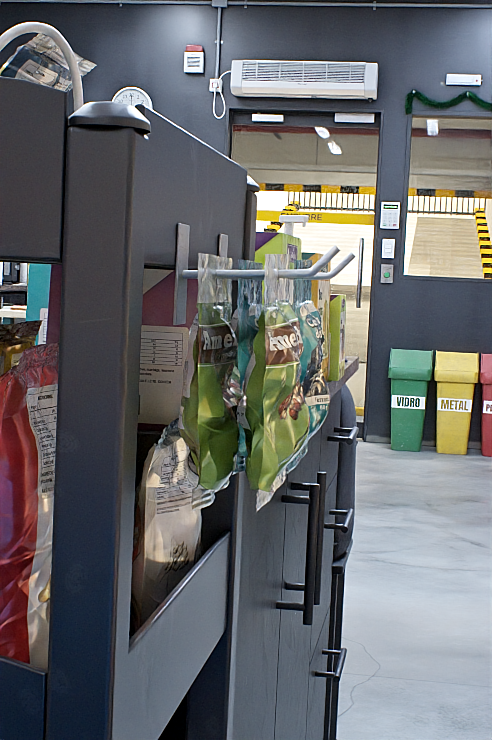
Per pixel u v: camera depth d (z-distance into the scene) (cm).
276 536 141.5
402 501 571.0
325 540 214.8
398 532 498.3
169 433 87.5
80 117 59.4
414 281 770.2
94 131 59.4
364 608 378.4
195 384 69.3
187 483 89.1
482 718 285.9
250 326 84.5
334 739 265.1
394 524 514.7
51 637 61.5
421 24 759.3
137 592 86.0
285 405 71.1
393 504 562.0
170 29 783.5
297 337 72.2
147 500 84.8
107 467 60.4
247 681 123.8
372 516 530.3
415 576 423.6
